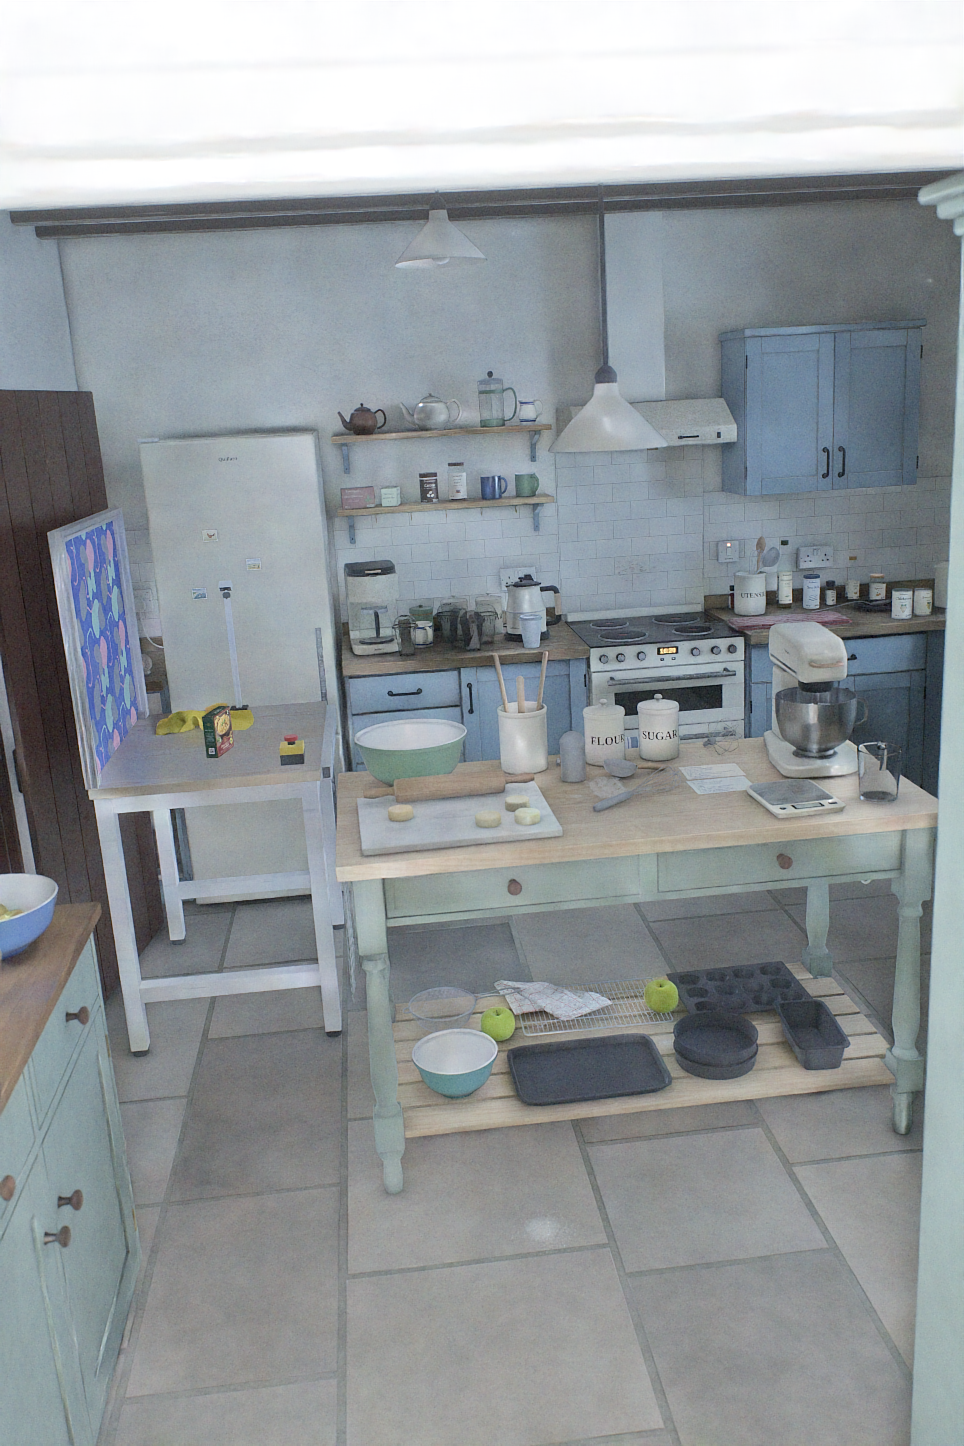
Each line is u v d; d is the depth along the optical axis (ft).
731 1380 7.502
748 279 15.928
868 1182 9.277
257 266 15.249
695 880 9.064
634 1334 7.916
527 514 16.375
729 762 10.458
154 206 12.968
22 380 12.803
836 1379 7.462
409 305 15.561
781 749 10.336
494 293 15.634
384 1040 9.103
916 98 1.841
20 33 1.692
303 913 14.912
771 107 1.822
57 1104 6.778
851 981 12.406
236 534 13.910
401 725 10.701
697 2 1.775
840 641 9.806
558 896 8.981
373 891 8.765
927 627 15.236
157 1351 8.013
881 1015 11.710
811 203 14.861
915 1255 8.478
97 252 15.012
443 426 15.541
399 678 14.798
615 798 9.488
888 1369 7.514
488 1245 8.837
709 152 1.914
